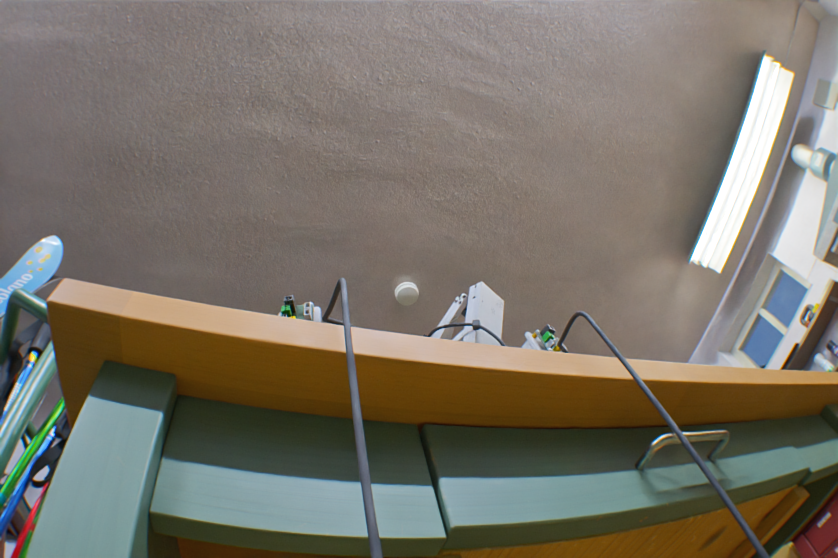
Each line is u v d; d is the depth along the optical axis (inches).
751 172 84.99
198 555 16.99
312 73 66.89
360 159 74.69
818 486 21.43
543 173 81.35
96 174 66.13
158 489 9.70
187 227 74.03
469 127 75.33
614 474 14.51
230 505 10.13
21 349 76.92
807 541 49.66
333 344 13.39
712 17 71.31
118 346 11.74
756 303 99.19
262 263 79.71
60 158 63.09
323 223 78.53
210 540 9.77
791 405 20.73
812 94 79.28
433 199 80.11
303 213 77.06
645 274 96.21
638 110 78.54
